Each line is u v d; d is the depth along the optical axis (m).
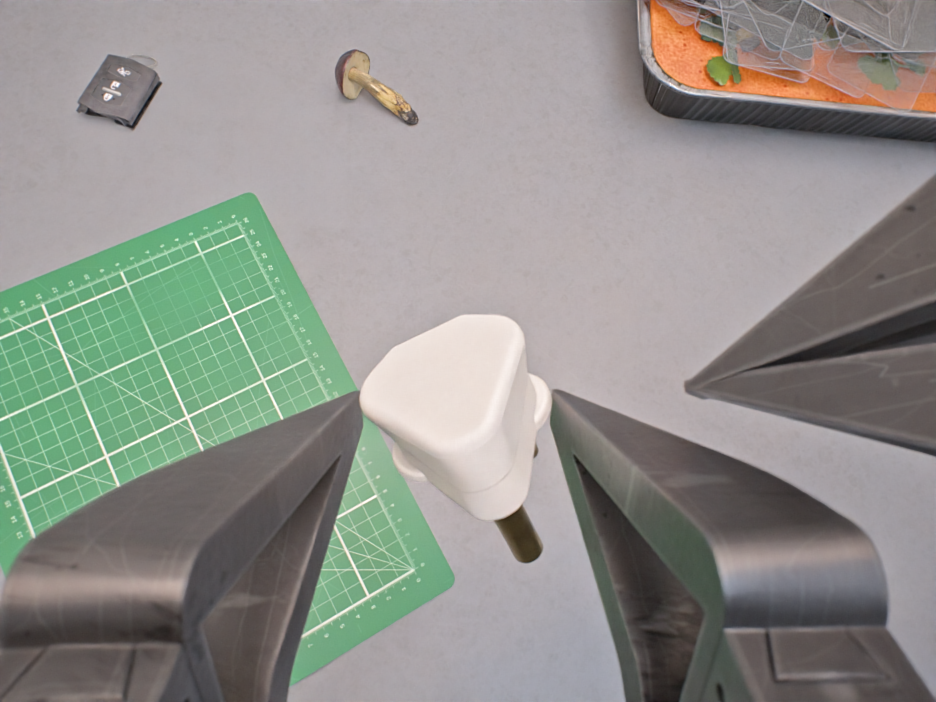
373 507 0.383
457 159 0.464
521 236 0.451
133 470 0.376
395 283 0.430
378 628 0.364
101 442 0.378
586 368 0.427
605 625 0.380
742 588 0.070
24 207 0.419
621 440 0.107
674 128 0.491
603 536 0.115
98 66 0.456
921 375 0.079
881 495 0.422
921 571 0.409
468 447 0.111
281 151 0.451
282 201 0.440
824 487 0.419
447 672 0.364
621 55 0.507
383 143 0.461
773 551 0.072
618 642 0.107
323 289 0.424
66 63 0.454
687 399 0.427
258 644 0.099
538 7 0.512
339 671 0.359
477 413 0.116
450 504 0.391
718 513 0.078
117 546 0.070
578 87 0.494
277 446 0.103
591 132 0.483
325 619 0.363
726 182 0.482
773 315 0.096
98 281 0.407
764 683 0.065
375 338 0.418
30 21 0.461
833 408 0.087
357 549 0.375
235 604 0.104
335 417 0.122
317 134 0.458
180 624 0.067
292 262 0.427
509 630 0.374
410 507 0.386
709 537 0.073
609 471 0.106
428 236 0.443
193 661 0.070
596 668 0.373
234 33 0.476
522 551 0.133
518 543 0.132
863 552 0.072
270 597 0.105
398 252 0.437
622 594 0.107
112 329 0.399
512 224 0.453
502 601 0.378
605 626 0.380
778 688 0.065
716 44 0.462
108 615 0.067
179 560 0.069
